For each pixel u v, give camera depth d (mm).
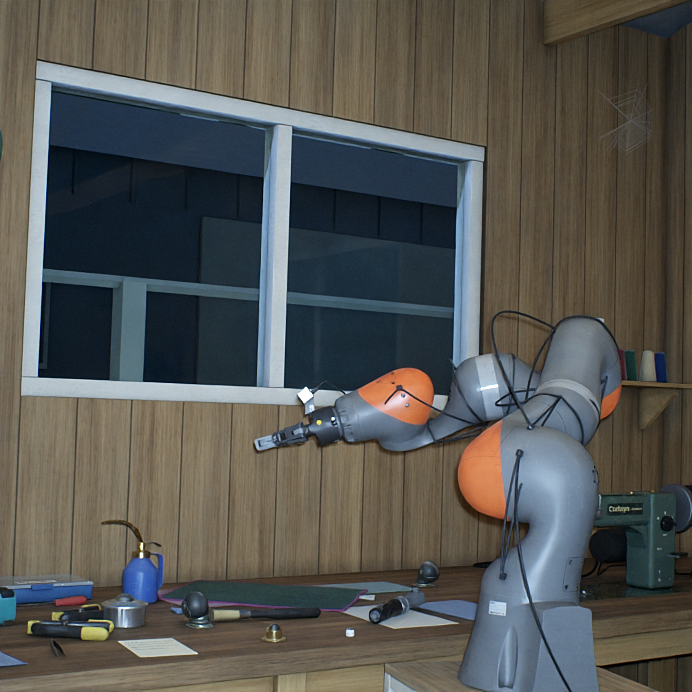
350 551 3259
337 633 2324
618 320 3873
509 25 3646
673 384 3761
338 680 2272
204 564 3009
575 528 1987
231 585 2889
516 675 1948
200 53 3047
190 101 3038
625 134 3919
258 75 3141
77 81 2869
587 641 1942
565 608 1932
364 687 2305
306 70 3226
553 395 2183
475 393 2375
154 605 2588
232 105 3106
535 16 3709
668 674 3768
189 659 2037
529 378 2312
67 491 2814
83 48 2869
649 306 3958
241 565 3068
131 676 1962
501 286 3594
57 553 2795
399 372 2442
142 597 2603
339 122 3294
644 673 3894
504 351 3593
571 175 3774
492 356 2409
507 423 2103
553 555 1982
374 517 3307
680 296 3945
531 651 1937
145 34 2962
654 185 3991
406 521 3368
